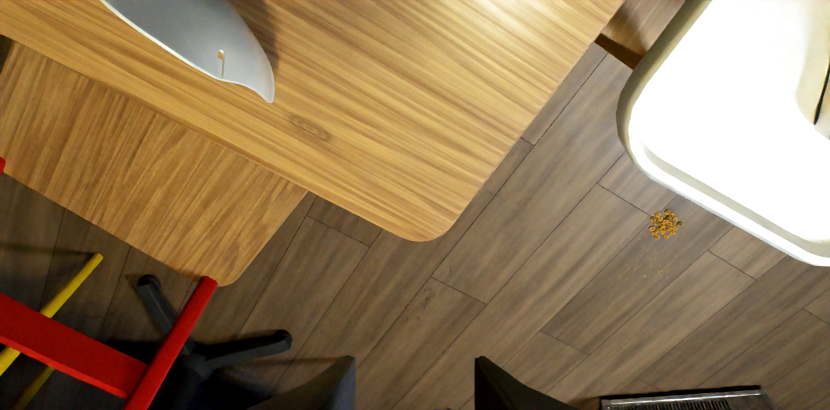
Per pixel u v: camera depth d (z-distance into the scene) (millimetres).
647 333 1512
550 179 1261
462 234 1356
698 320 1478
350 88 374
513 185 1274
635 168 1235
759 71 358
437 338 1558
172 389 1462
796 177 400
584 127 1187
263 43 360
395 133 391
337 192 421
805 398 1632
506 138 390
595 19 342
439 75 367
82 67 374
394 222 433
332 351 1607
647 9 746
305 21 351
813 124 377
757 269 1375
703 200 399
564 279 1420
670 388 1632
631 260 1377
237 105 385
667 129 384
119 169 764
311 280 1460
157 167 759
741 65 357
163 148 742
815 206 412
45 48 368
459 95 374
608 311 1474
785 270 1373
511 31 349
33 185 785
